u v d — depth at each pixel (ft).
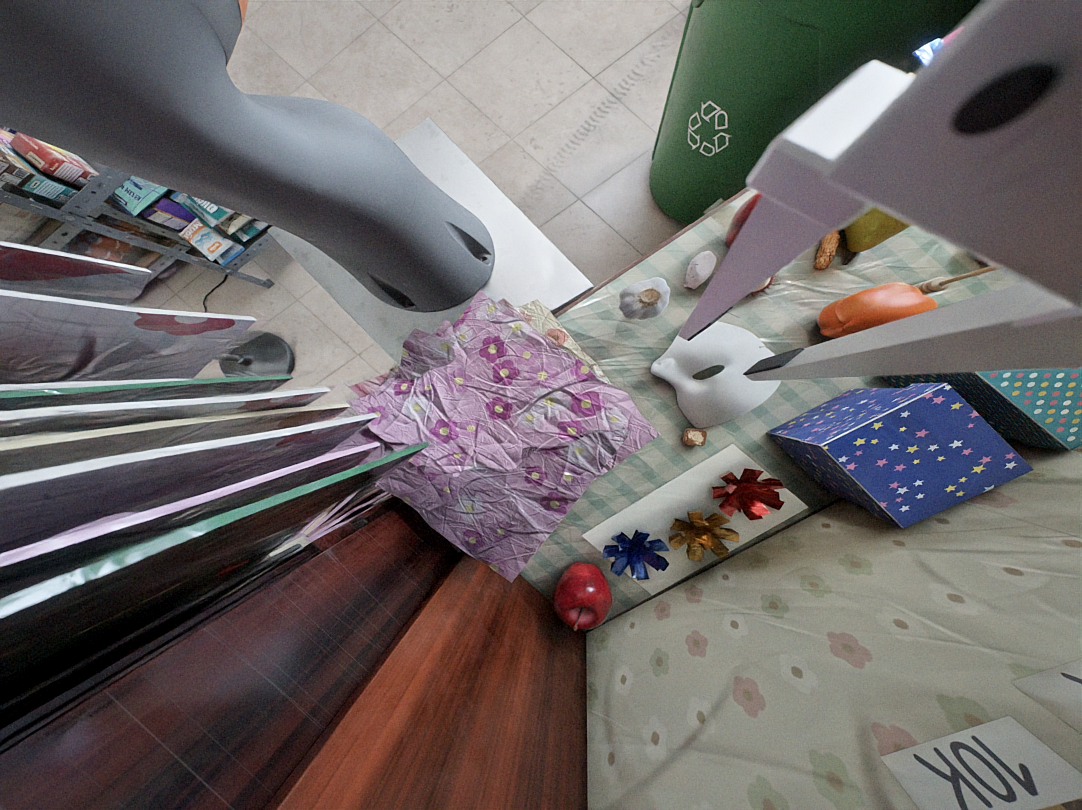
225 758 0.498
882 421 0.889
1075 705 0.523
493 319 0.943
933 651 0.679
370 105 4.007
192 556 0.311
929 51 1.035
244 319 0.582
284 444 0.456
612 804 0.753
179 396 0.531
